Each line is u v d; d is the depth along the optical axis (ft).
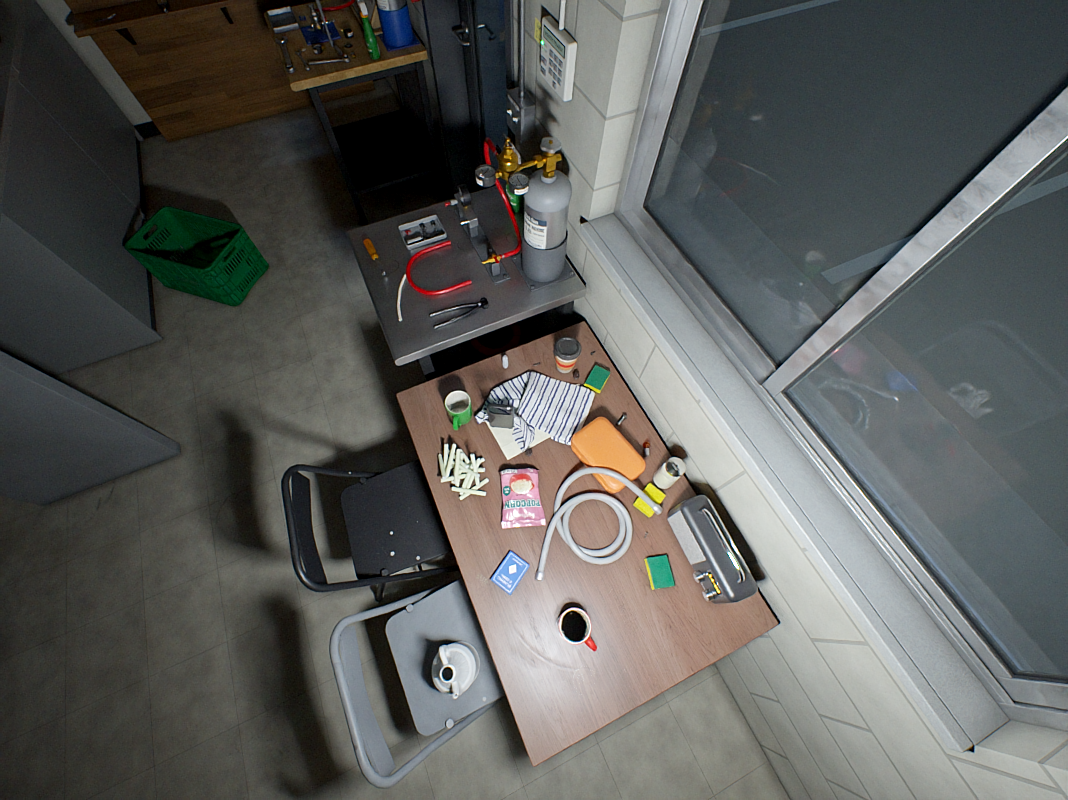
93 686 5.718
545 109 4.397
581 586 3.985
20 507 6.784
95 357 7.895
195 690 5.694
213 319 8.394
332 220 9.585
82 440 6.016
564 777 5.277
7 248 5.960
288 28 7.495
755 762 5.329
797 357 3.045
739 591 3.496
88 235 7.204
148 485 6.932
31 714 5.582
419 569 5.721
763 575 3.904
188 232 8.878
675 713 5.557
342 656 3.774
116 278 7.499
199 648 5.911
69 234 6.747
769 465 3.267
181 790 5.237
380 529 5.161
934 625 2.781
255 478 6.975
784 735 4.687
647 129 3.668
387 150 9.379
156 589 6.245
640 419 4.729
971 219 1.896
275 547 6.498
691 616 3.869
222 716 5.567
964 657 2.682
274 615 6.088
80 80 8.956
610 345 5.073
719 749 5.389
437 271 5.048
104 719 5.557
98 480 6.838
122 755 5.390
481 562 4.083
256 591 6.228
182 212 8.347
